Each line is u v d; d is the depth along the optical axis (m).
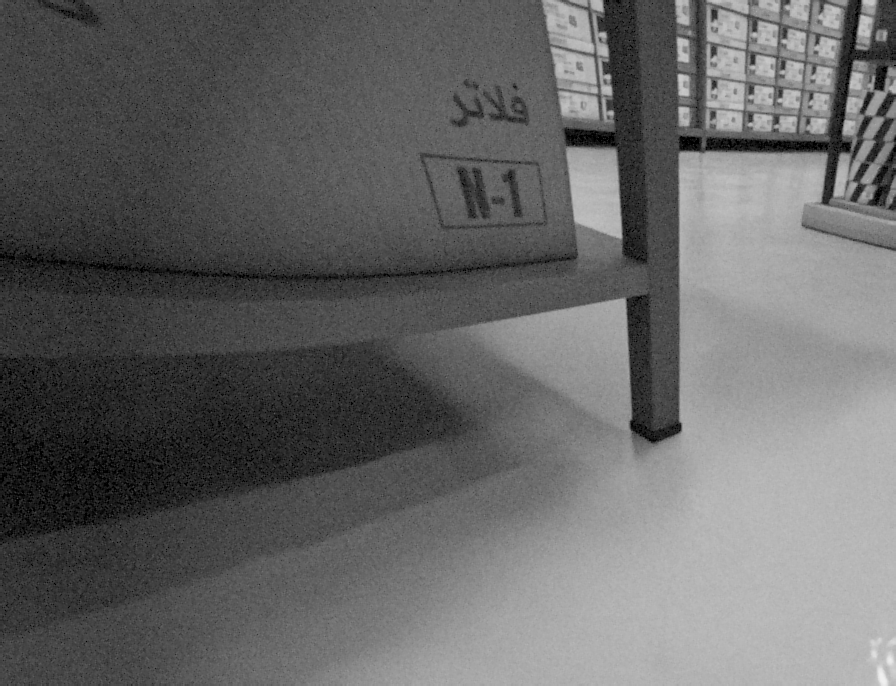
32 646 0.357
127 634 0.358
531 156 0.402
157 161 0.309
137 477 0.461
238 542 0.410
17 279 0.290
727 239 1.371
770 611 0.392
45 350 0.290
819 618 0.391
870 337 0.890
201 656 0.344
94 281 0.300
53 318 0.287
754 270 1.160
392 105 0.344
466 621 0.364
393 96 0.344
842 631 0.384
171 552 0.404
